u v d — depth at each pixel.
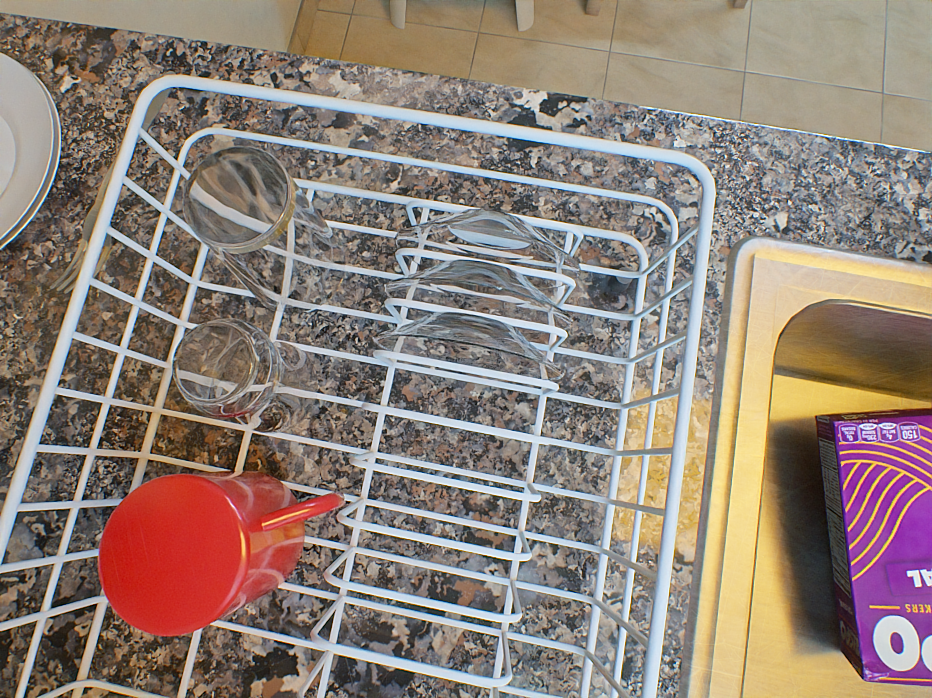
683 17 1.507
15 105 0.460
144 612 0.286
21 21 0.499
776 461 0.567
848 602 0.496
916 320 0.427
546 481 0.407
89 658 0.373
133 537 0.293
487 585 0.395
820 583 0.544
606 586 0.392
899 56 1.463
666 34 1.499
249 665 0.390
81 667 0.371
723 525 0.394
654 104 1.461
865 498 0.481
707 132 0.454
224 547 0.291
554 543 0.399
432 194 0.453
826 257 0.427
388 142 0.463
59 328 0.442
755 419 0.407
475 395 0.421
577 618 0.389
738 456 0.403
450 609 0.300
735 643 0.380
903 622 0.468
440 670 0.295
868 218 0.436
